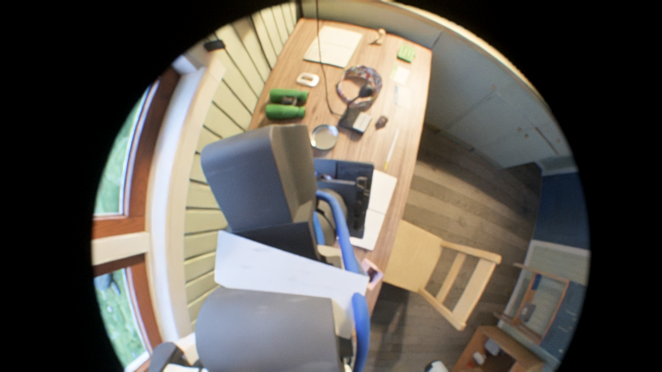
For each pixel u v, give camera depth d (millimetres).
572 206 881
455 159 1233
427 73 458
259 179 57
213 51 198
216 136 378
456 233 1372
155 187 253
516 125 629
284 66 434
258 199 63
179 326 346
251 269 67
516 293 1530
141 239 250
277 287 65
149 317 291
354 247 592
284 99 435
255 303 60
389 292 1450
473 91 584
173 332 331
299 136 70
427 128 1171
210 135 352
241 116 440
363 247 590
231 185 57
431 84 675
